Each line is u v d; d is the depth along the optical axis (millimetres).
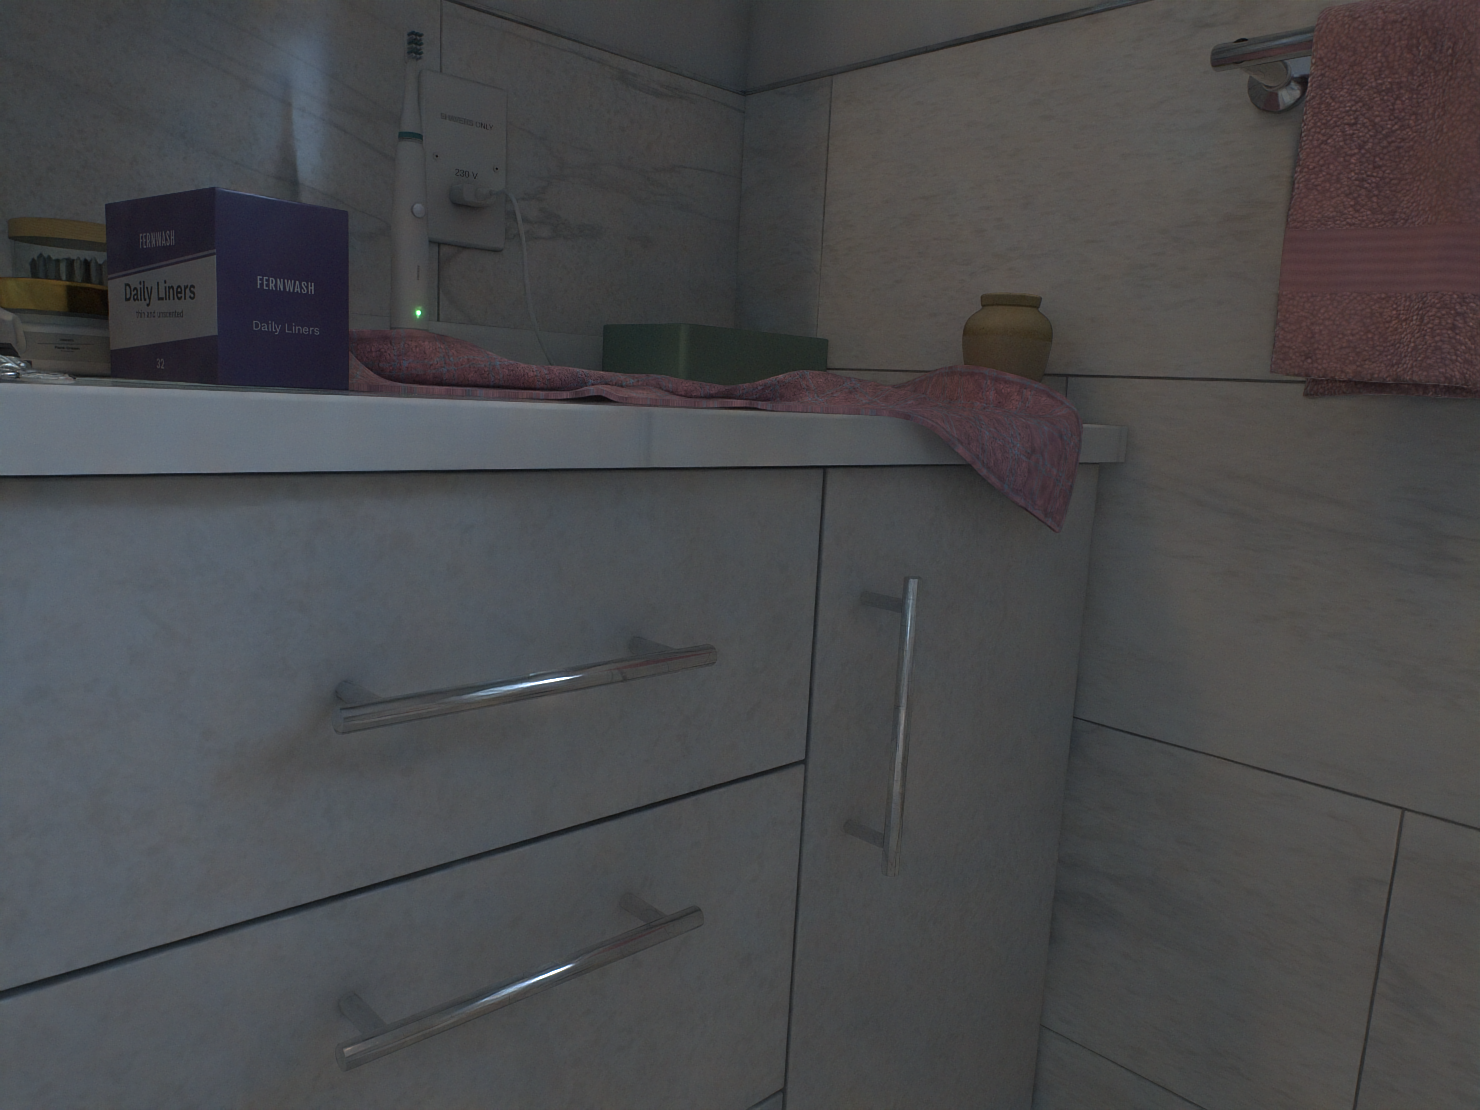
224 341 466
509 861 534
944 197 1000
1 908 381
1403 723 752
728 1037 671
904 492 713
